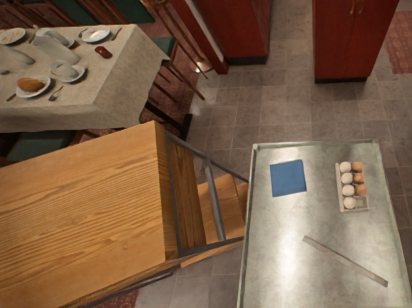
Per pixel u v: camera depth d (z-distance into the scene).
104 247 0.347
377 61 1.935
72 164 0.416
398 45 2.031
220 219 0.612
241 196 1.122
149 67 1.081
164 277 1.118
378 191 0.524
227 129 1.621
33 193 0.390
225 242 0.587
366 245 0.469
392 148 1.525
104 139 0.442
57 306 0.311
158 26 2.223
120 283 0.355
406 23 2.184
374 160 0.562
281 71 1.895
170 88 1.822
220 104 1.733
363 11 1.166
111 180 0.400
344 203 0.473
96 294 0.380
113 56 0.904
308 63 1.937
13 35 0.968
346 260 0.445
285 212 0.504
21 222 0.367
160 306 1.118
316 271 0.447
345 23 1.233
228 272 1.184
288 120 1.650
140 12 1.247
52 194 0.389
